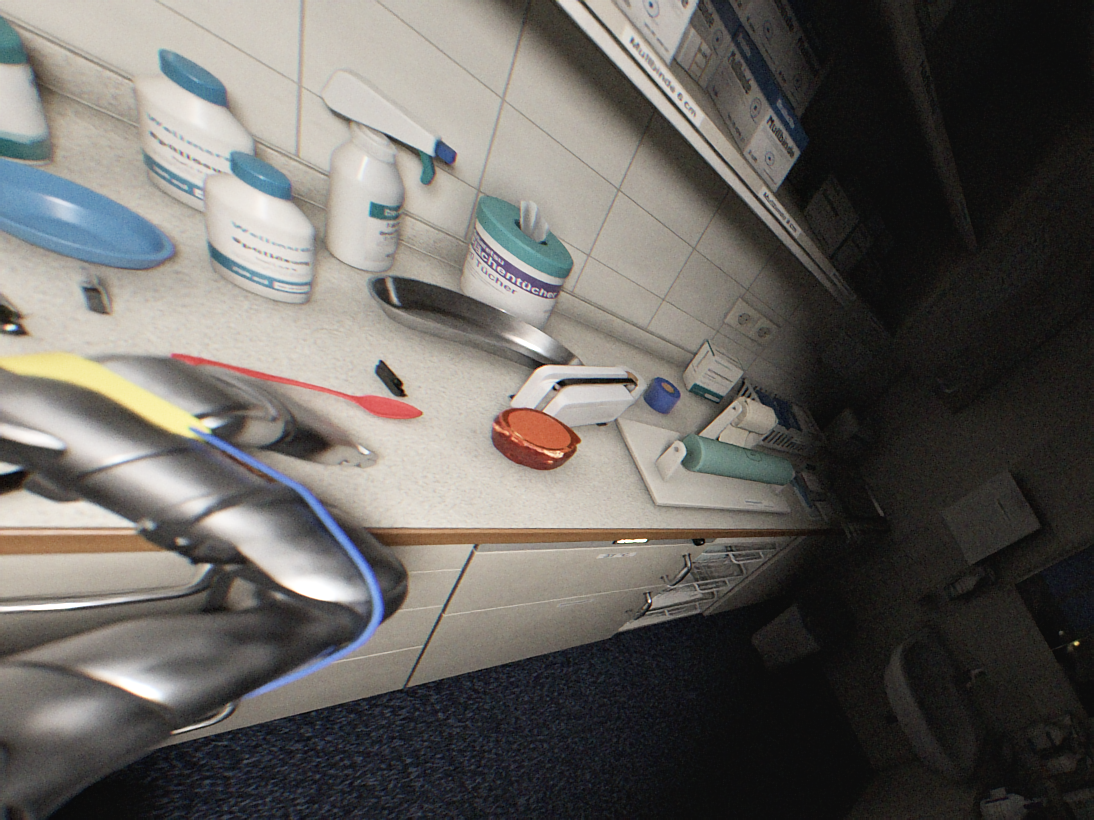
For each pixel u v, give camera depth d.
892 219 0.881
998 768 1.518
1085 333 1.289
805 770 1.693
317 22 0.413
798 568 1.589
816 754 1.786
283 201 0.389
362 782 0.786
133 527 0.306
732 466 0.800
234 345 0.394
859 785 1.901
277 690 0.610
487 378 0.586
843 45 0.625
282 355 0.418
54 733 0.170
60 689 0.174
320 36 0.421
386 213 0.488
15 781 0.162
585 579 0.777
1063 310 1.197
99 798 0.593
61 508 0.286
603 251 0.717
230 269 0.404
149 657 0.196
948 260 0.841
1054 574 1.282
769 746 1.603
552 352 0.686
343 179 0.450
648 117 0.593
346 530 0.282
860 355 1.341
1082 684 1.295
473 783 0.905
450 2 0.439
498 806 0.919
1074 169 0.735
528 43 0.486
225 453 0.349
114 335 0.339
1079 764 1.505
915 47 0.468
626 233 0.710
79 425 0.209
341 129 0.476
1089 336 1.285
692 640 1.547
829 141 0.733
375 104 0.427
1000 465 1.476
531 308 0.648
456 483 0.491
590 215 0.663
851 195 0.784
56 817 0.566
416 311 0.548
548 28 0.483
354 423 0.439
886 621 1.803
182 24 0.383
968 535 1.439
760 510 0.970
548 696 1.094
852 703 1.970
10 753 0.161
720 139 0.449
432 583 0.560
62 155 0.363
